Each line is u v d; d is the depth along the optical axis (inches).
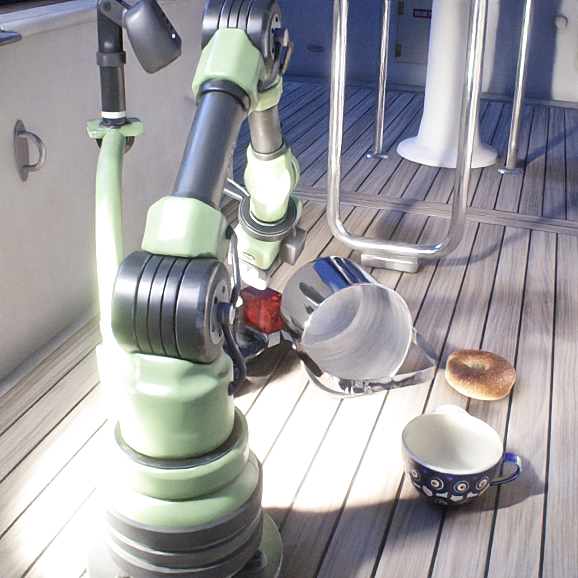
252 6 26.92
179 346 22.84
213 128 25.39
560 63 107.04
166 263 23.16
